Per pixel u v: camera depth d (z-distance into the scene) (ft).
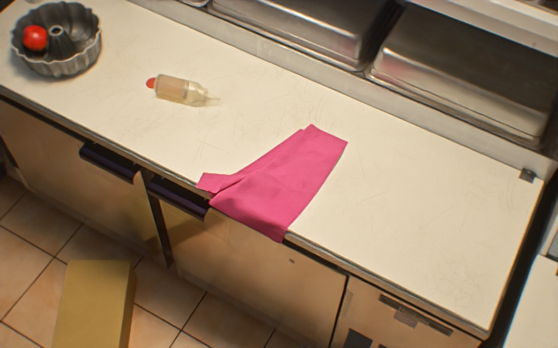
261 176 5.452
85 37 6.424
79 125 5.864
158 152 5.680
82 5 6.270
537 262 5.175
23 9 6.653
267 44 6.213
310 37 5.954
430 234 5.292
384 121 5.952
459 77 5.469
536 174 5.619
